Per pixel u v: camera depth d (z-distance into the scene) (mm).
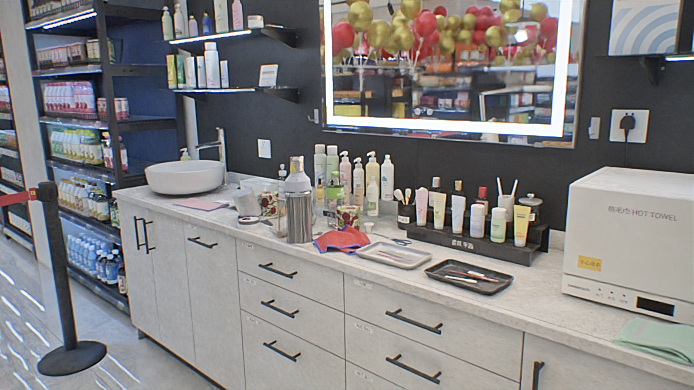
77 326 2823
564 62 1362
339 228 1681
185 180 2229
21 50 3291
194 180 2245
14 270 3720
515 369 1114
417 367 1312
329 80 1975
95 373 2353
